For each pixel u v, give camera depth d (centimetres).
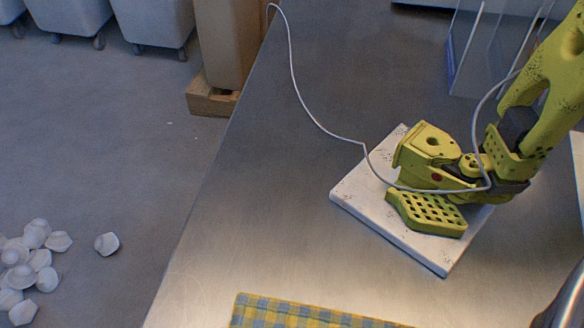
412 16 75.4
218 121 186.2
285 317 41.1
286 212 48.9
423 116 59.3
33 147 175.2
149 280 139.2
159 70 208.0
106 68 208.4
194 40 224.2
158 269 141.7
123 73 206.1
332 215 48.7
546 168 53.6
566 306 13.8
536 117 38.5
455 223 44.5
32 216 154.3
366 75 64.8
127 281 138.9
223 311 41.5
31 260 136.6
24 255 136.1
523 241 46.9
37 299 134.9
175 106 191.9
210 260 45.0
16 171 167.2
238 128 57.4
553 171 53.3
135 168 168.9
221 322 40.9
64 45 219.7
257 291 42.9
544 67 35.4
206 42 164.3
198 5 153.4
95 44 212.2
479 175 42.2
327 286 43.3
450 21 74.5
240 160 53.8
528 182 42.8
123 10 189.8
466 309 42.0
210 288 43.0
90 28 203.2
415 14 75.8
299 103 60.7
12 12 211.9
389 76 64.7
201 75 186.6
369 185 49.7
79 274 140.3
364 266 44.7
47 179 164.9
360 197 48.6
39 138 178.4
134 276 140.0
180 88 199.7
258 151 54.8
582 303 14.6
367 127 57.8
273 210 49.1
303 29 72.5
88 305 133.8
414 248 44.5
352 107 60.3
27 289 137.0
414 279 43.9
